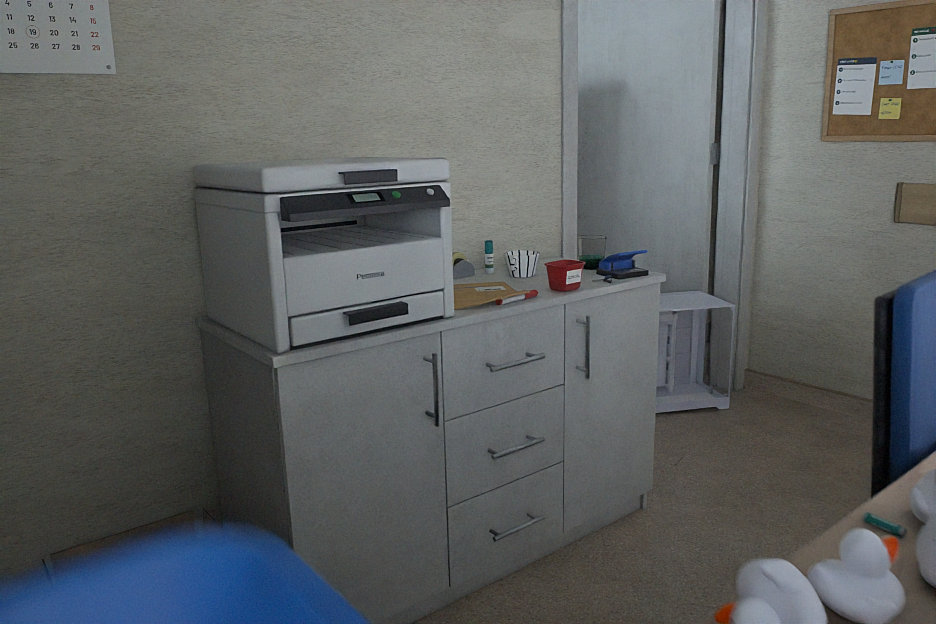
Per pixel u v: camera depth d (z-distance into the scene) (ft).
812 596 1.841
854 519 2.573
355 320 4.838
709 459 8.642
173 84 5.322
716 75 10.138
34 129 4.818
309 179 4.568
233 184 4.754
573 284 6.287
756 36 9.709
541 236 7.891
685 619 5.804
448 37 6.738
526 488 6.279
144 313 5.464
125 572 0.478
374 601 5.448
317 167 4.595
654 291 6.936
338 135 6.216
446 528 5.779
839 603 1.979
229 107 5.605
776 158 10.126
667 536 7.020
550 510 6.524
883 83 8.844
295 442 4.816
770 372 10.732
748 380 11.032
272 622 0.476
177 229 5.515
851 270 9.564
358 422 5.099
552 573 6.480
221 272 5.193
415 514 5.557
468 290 6.333
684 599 6.056
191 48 5.357
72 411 5.257
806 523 7.163
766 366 10.768
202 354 5.794
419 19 6.516
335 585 5.203
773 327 10.580
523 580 6.389
